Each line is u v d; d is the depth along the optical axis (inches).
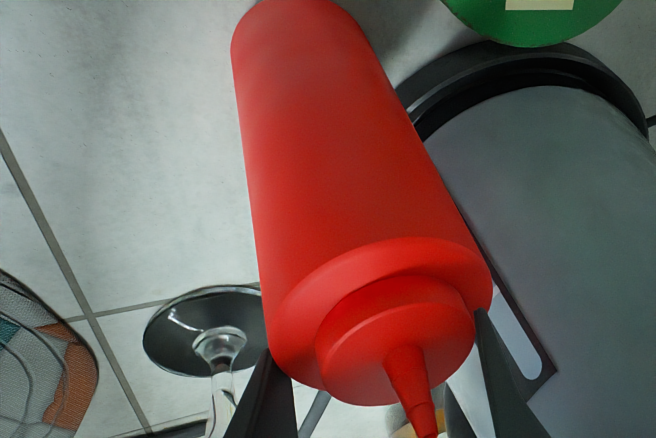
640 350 7.12
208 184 10.38
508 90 10.47
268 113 6.71
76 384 11.63
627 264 7.90
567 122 9.94
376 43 10.14
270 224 5.55
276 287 5.03
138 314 11.39
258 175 6.20
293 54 7.46
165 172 9.90
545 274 8.04
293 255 5.05
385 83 7.86
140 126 9.27
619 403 6.85
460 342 5.54
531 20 9.43
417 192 5.70
